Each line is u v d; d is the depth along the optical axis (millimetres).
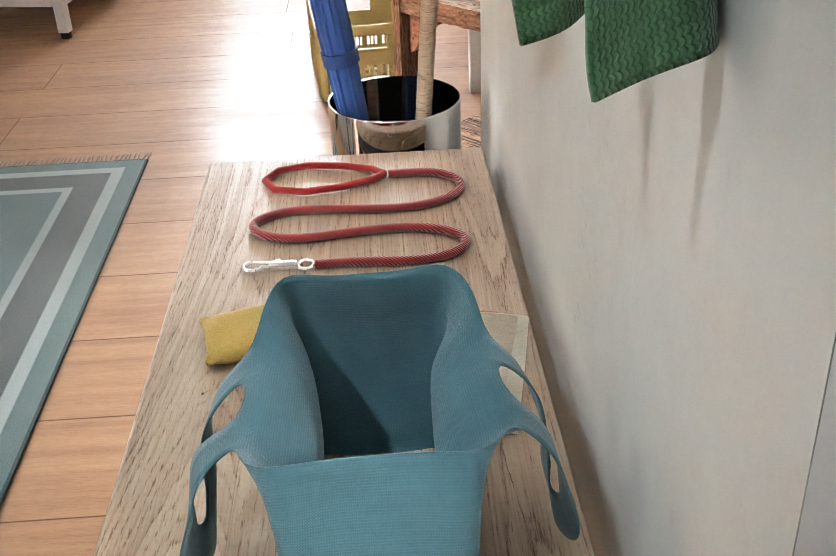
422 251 1061
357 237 1093
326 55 1318
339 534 542
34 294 1917
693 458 517
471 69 2735
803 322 369
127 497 754
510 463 771
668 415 560
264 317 676
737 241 433
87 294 1911
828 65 336
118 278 1970
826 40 336
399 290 708
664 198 542
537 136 968
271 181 1225
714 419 479
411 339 744
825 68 338
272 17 3476
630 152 610
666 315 552
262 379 640
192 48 3210
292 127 2608
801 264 367
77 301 1890
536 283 1032
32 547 1357
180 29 3394
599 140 694
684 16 414
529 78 997
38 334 1797
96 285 1950
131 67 3070
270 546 706
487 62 1364
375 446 789
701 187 478
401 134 1330
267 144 2518
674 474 555
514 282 1000
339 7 1284
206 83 2922
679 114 506
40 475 1482
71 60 3150
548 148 908
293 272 1033
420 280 708
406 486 539
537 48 936
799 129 362
